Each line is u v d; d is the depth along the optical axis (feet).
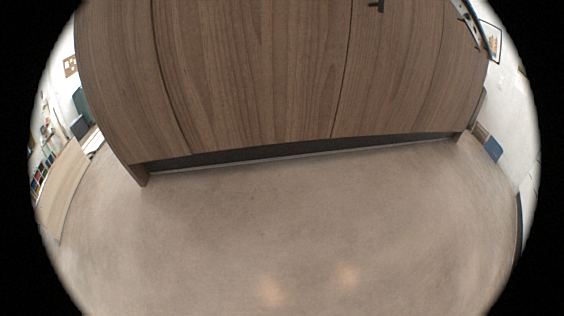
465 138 2.664
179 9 0.418
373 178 1.575
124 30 0.306
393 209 1.262
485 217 0.719
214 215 1.246
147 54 0.533
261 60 0.810
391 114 1.290
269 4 0.550
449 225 0.950
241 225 1.198
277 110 1.093
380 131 1.441
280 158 1.772
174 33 0.523
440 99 1.200
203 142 1.155
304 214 1.290
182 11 0.437
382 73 0.957
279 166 1.710
